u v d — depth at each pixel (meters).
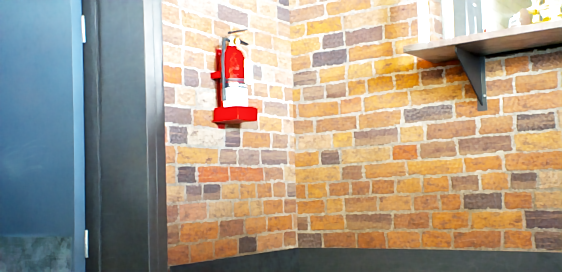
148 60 2.627
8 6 3.044
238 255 2.997
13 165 2.976
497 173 2.885
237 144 3.049
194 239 2.778
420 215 3.052
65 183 2.748
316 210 3.332
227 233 2.948
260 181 3.167
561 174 2.756
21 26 2.978
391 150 3.139
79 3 2.797
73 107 2.737
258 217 3.134
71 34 2.761
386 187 3.143
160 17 2.698
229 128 3.011
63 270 2.727
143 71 2.616
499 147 2.886
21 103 2.958
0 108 3.055
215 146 2.925
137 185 2.604
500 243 2.866
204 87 2.896
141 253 2.576
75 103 2.744
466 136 2.960
